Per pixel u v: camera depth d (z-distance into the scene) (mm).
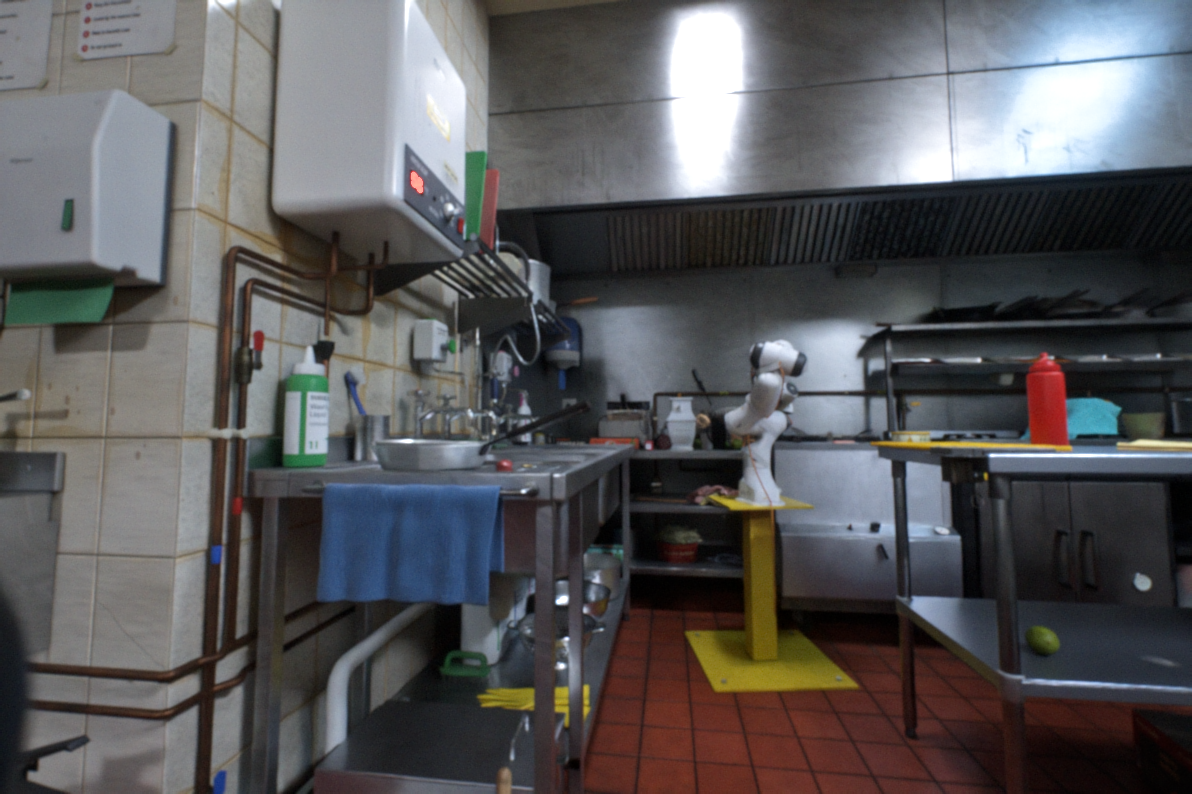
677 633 2402
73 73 966
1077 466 1088
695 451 2667
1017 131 2079
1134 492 2131
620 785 1375
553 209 2368
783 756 1495
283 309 1115
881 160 2147
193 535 894
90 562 886
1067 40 2072
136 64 948
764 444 2146
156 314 903
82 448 904
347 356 1335
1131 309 2790
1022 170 2066
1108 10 2058
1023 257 3046
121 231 823
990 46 2111
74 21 975
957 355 3132
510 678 1557
